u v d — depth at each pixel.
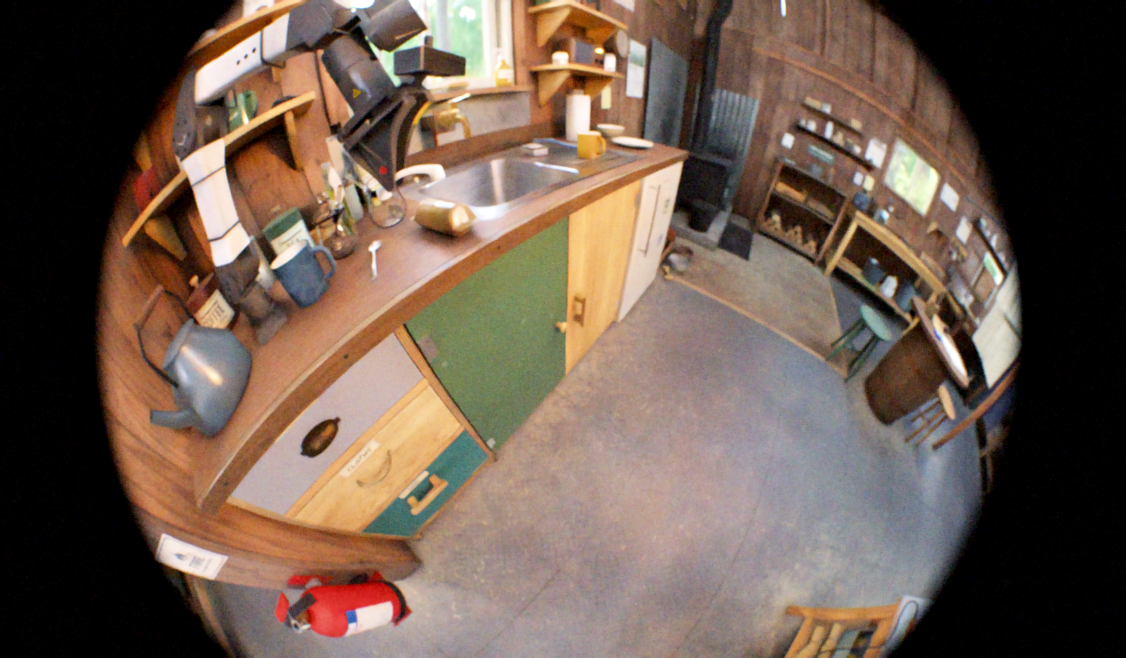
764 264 2.017
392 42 0.136
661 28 1.175
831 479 0.792
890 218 1.178
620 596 0.650
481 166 0.793
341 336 0.288
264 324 0.294
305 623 0.131
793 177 1.972
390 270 0.381
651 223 1.013
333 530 0.385
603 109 1.316
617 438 1.083
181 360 0.111
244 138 0.202
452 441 0.682
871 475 0.712
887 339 0.827
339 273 0.390
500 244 0.446
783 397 1.150
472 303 0.513
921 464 0.552
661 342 1.426
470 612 0.596
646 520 0.846
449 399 0.590
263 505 0.218
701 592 0.613
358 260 0.413
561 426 1.125
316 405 0.301
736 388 1.213
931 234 0.825
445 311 0.463
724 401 1.170
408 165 0.697
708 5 1.146
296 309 0.330
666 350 1.389
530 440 1.083
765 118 1.775
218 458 0.140
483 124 0.834
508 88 0.741
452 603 0.613
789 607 0.434
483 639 0.521
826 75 0.908
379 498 0.501
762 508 0.799
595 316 1.154
